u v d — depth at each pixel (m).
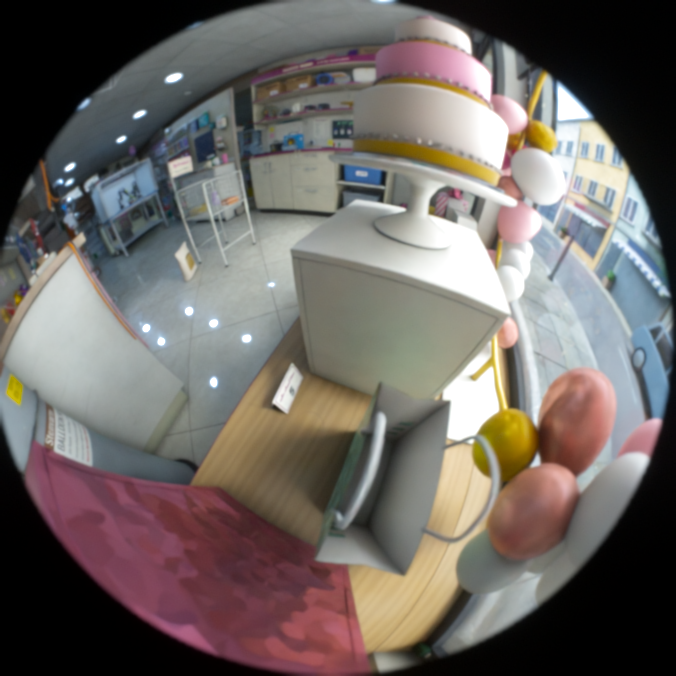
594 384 0.071
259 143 4.513
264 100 1.207
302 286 0.263
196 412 0.816
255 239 1.916
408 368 0.301
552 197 0.183
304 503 0.284
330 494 0.297
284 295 1.321
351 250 0.216
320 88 1.029
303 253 0.220
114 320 0.414
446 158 0.113
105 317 0.376
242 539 0.152
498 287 0.187
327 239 0.234
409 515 0.143
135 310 1.306
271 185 2.085
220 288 1.400
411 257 0.211
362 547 0.129
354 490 0.298
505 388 0.409
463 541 0.198
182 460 0.647
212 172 1.791
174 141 1.669
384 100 0.091
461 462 0.314
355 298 0.242
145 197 2.060
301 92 1.116
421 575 0.164
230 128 1.508
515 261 0.320
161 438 0.691
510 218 0.298
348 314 0.267
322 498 0.292
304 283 0.256
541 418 0.127
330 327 0.303
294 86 1.007
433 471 0.149
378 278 0.207
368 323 0.265
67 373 0.237
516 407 0.348
